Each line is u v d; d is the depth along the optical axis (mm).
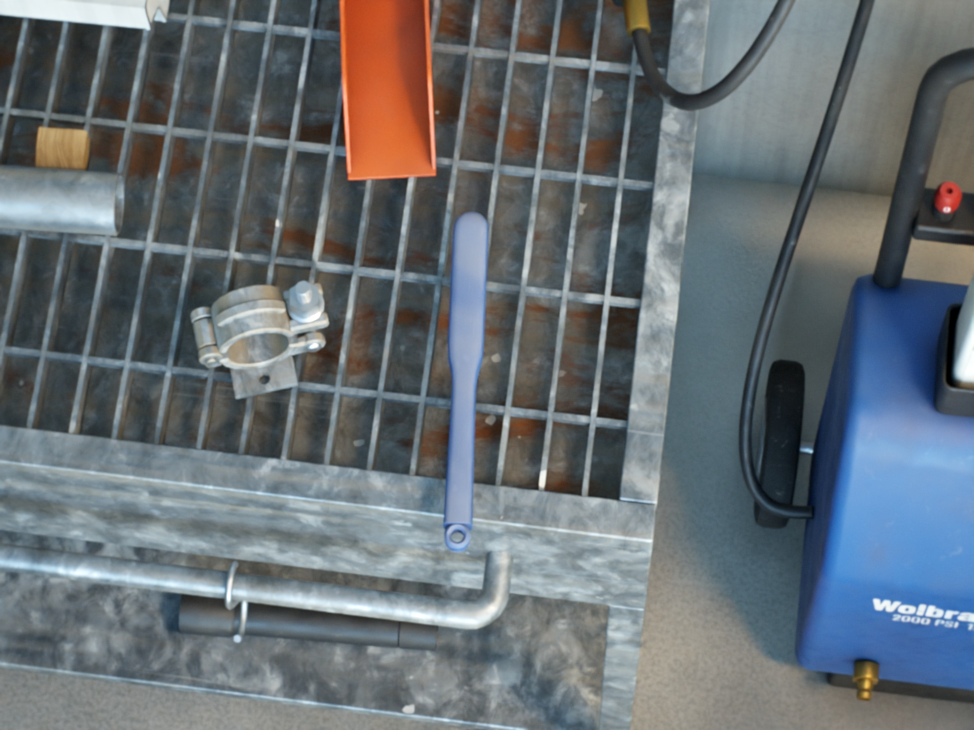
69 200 2278
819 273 3174
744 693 3000
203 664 2877
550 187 2430
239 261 2316
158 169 2461
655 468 2235
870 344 2590
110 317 2413
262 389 2261
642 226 2410
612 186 2336
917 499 2591
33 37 2518
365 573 2373
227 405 2376
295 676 2871
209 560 2917
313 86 2481
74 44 2513
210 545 2360
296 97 2478
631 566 2270
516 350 2277
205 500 2261
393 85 2361
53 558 2280
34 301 2423
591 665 2872
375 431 2253
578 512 2222
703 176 3219
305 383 2271
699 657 3014
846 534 2628
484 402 2361
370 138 2343
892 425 2557
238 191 2448
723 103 3063
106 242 2315
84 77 2500
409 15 2385
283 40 2500
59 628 2892
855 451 2566
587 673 2869
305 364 2384
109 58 2505
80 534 2378
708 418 3112
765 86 3018
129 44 2509
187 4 2520
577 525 2219
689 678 3006
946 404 2534
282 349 2255
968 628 2740
